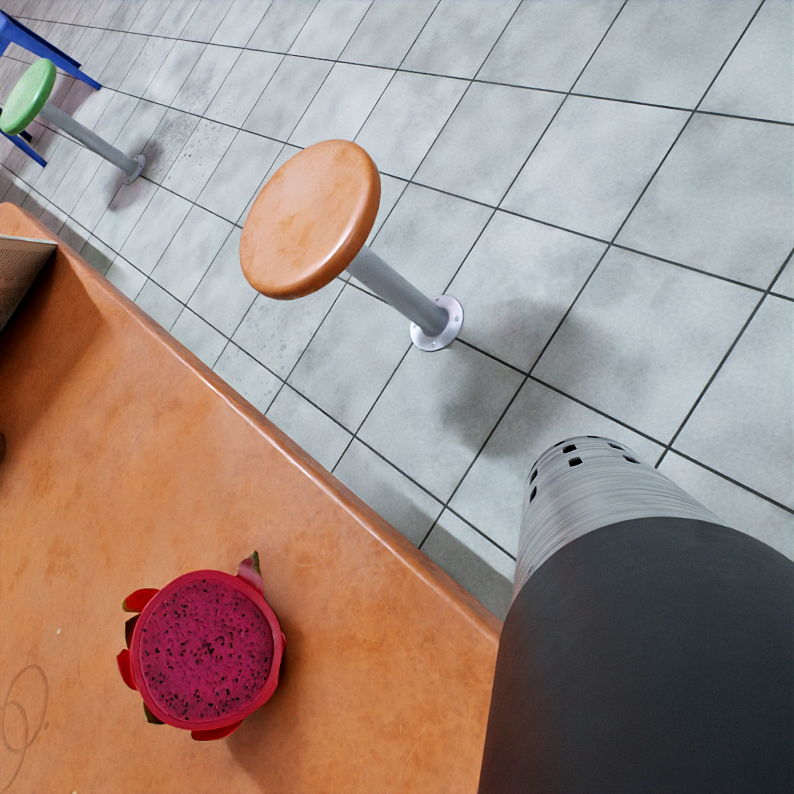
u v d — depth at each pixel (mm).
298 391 1614
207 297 1991
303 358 1645
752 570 78
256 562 425
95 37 3453
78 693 523
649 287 1178
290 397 1624
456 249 1476
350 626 398
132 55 3053
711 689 50
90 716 505
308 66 2115
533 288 1320
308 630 415
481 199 1485
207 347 1901
